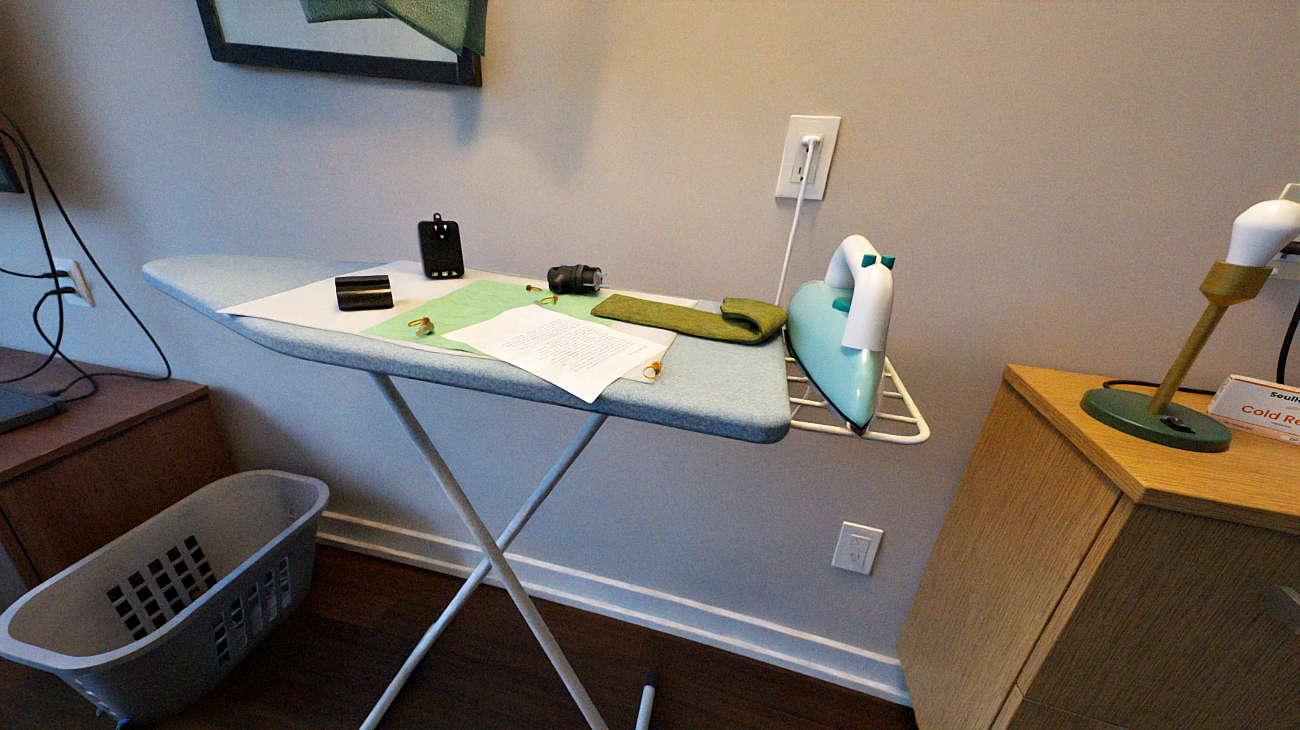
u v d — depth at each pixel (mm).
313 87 910
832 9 688
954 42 673
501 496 1199
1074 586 606
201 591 1182
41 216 1186
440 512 1271
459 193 920
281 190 1010
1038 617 656
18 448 988
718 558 1109
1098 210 707
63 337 1333
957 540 873
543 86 813
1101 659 621
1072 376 766
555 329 584
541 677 1091
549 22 776
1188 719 624
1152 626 589
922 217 756
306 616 1195
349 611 1210
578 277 697
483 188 905
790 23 704
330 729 990
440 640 1154
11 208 1197
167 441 1182
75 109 1050
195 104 980
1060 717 667
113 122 1041
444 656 1122
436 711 1024
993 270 762
